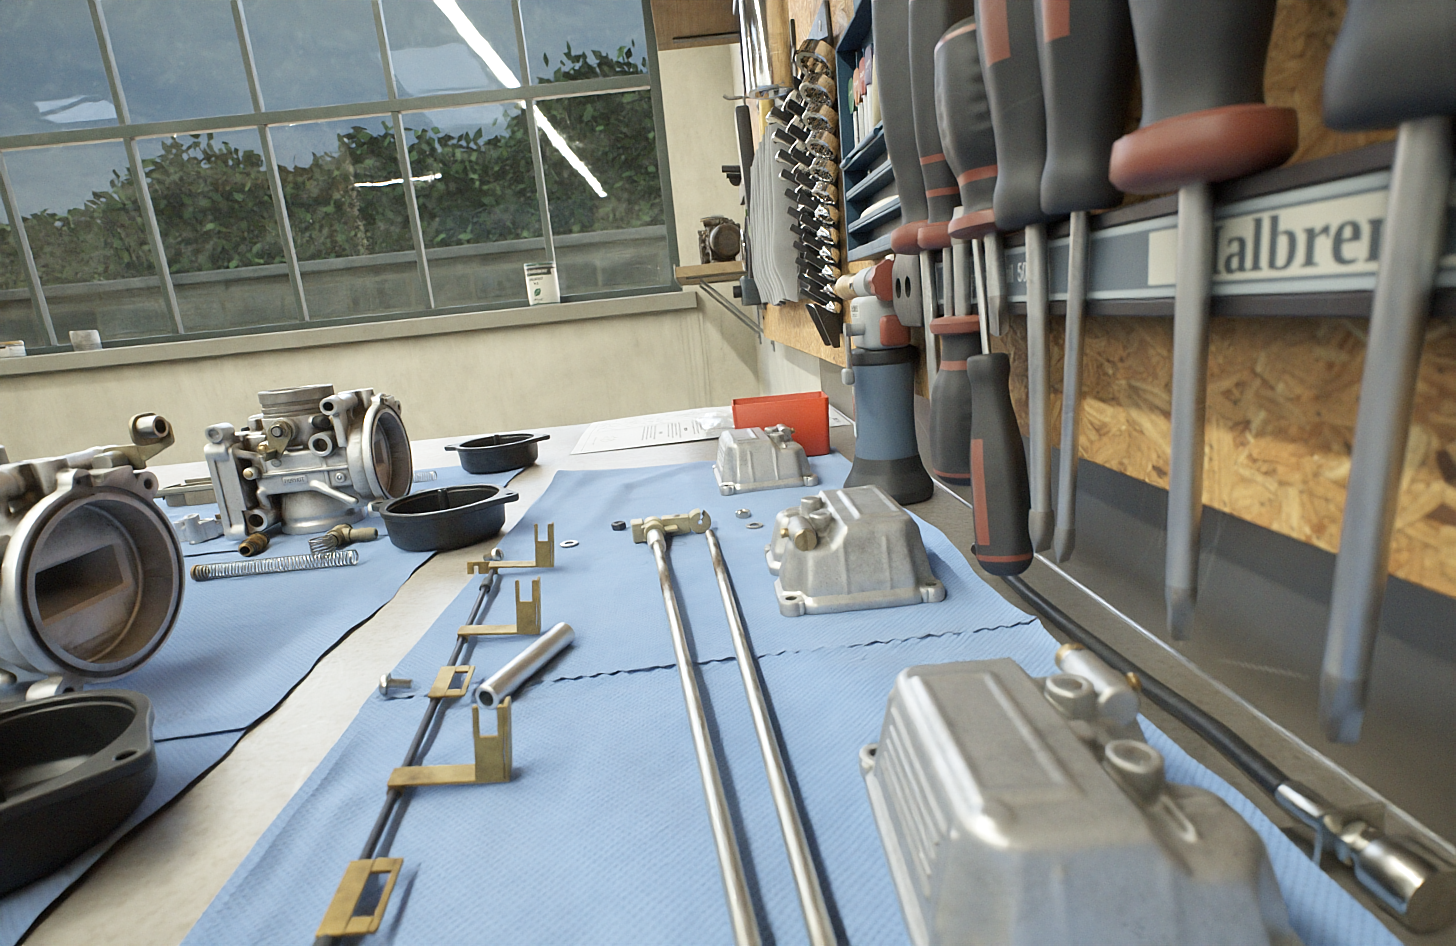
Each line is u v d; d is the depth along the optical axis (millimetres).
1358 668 116
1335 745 174
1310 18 143
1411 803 155
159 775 220
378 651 296
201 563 449
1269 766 164
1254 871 117
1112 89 171
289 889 167
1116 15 164
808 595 289
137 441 280
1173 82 135
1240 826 124
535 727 226
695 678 248
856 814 174
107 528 293
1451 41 87
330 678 276
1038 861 118
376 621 329
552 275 2179
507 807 189
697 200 2118
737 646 255
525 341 2192
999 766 135
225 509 475
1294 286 127
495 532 446
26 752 221
